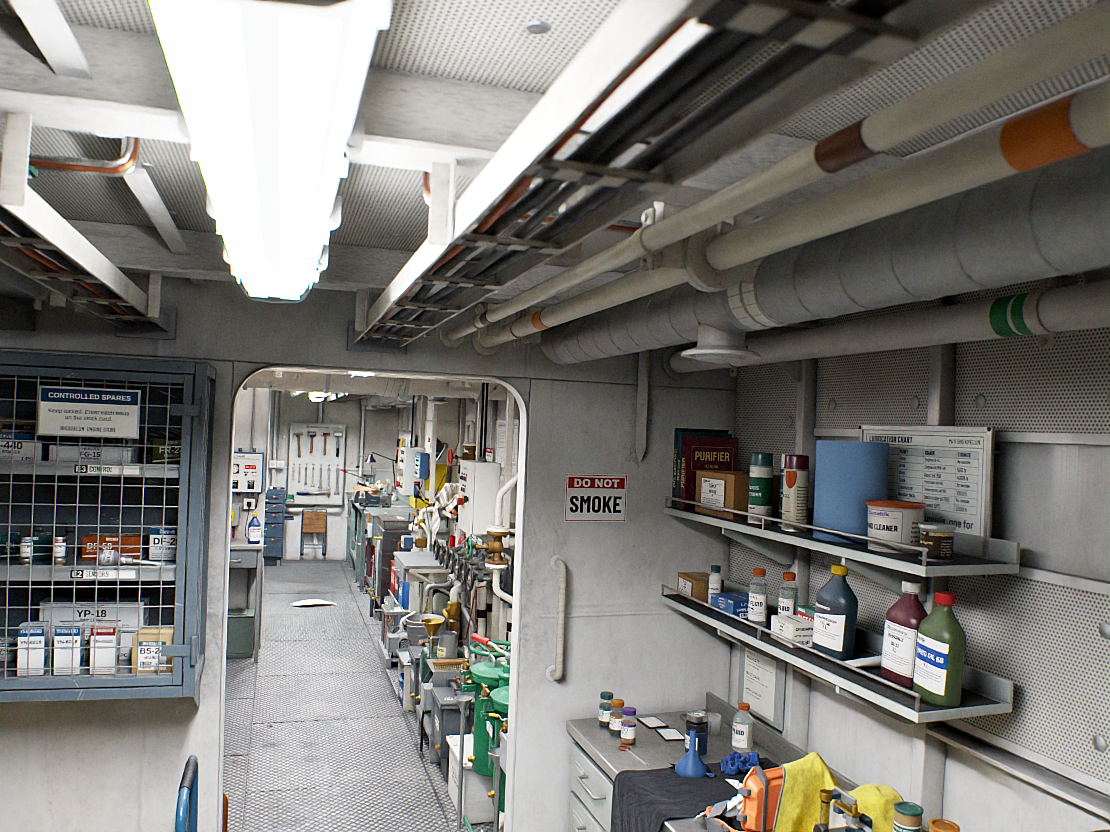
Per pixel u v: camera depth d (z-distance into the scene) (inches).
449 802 159.54
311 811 152.67
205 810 94.23
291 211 34.27
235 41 18.65
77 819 90.03
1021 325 58.40
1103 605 61.51
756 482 91.92
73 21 35.77
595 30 35.58
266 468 262.90
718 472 99.62
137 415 80.57
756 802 72.39
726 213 39.20
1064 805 64.72
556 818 107.32
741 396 113.73
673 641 112.54
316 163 27.67
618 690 110.06
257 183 30.71
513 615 108.19
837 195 37.20
